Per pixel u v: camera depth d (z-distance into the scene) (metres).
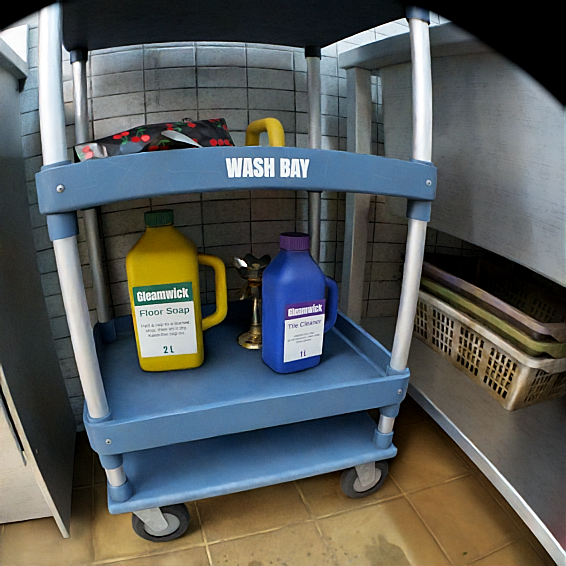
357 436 0.693
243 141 0.663
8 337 0.510
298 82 0.597
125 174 0.331
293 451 0.667
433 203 0.550
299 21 0.377
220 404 0.524
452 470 0.818
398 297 0.962
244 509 0.762
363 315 0.972
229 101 0.604
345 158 0.365
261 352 0.719
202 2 0.309
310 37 0.450
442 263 0.797
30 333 0.629
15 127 0.495
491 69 0.295
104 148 0.383
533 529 0.425
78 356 0.446
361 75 0.533
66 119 0.550
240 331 0.794
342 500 0.770
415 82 0.326
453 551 0.650
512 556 0.620
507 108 0.313
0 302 0.481
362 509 0.748
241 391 0.618
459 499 0.749
